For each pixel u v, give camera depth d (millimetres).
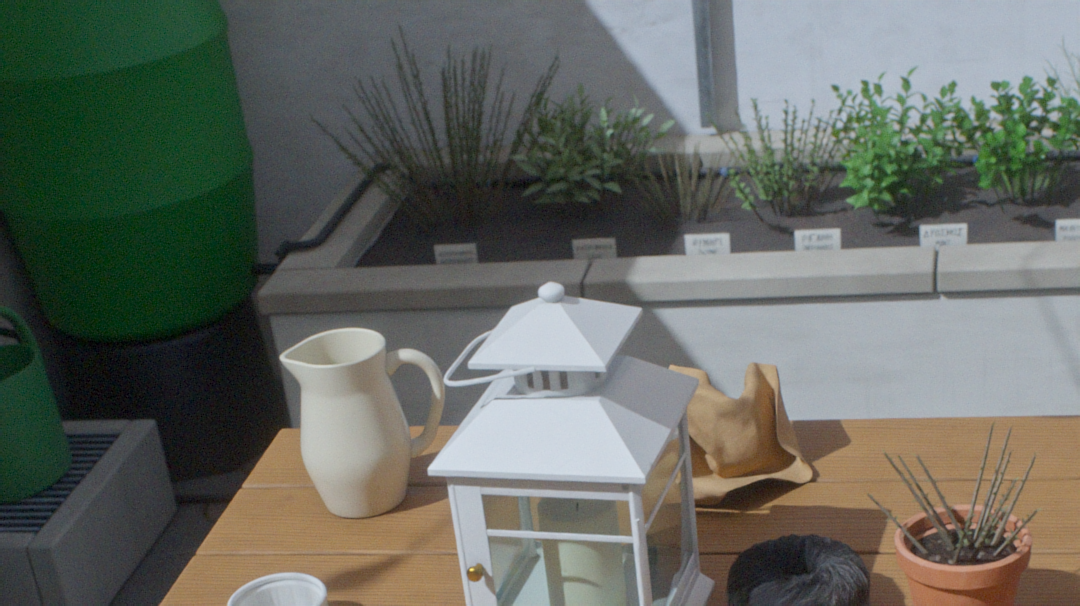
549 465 1513
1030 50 3492
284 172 3913
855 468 1898
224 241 3614
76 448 3513
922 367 3065
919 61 3542
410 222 3580
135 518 3487
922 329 3032
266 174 3923
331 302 3203
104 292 3569
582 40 3647
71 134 3397
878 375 3088
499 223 3522
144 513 3524
